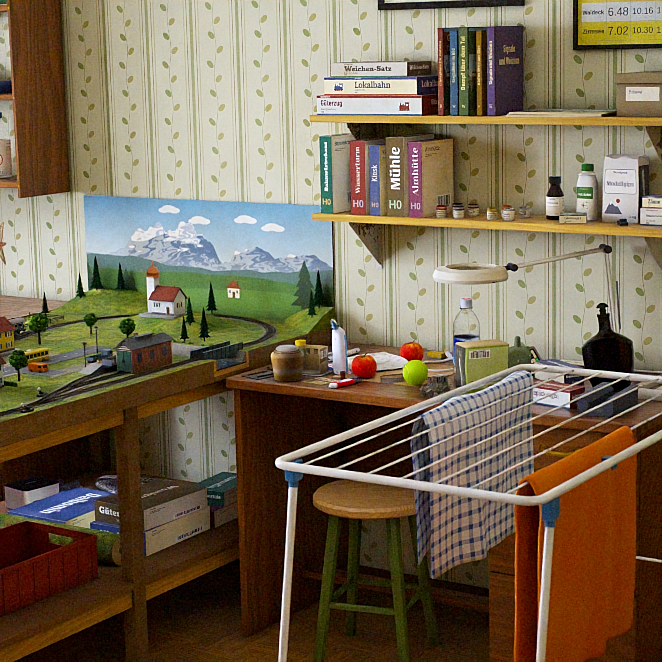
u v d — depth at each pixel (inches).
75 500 194.76
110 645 182.84
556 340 182.26
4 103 221.74
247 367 183.15
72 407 159.60
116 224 214.11
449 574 194.91
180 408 213.47
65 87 215.39
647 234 165.97
